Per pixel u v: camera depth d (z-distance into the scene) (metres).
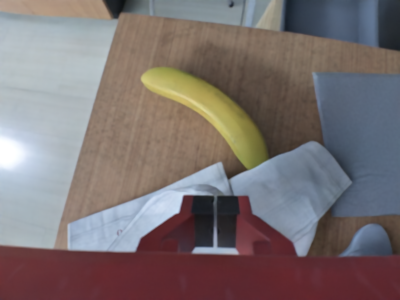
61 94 1.193
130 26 0.308
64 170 1.121
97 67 1.207
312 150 0.245
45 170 1.127
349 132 0.264
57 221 1.081
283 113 0.275
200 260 0.072
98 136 0.284
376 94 0.270
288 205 0.233
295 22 0.647
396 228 0.245
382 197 0.250
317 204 0.235
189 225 0.106
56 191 1.106
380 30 0.729
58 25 1.271
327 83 0.275
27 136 1.165
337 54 0.284
